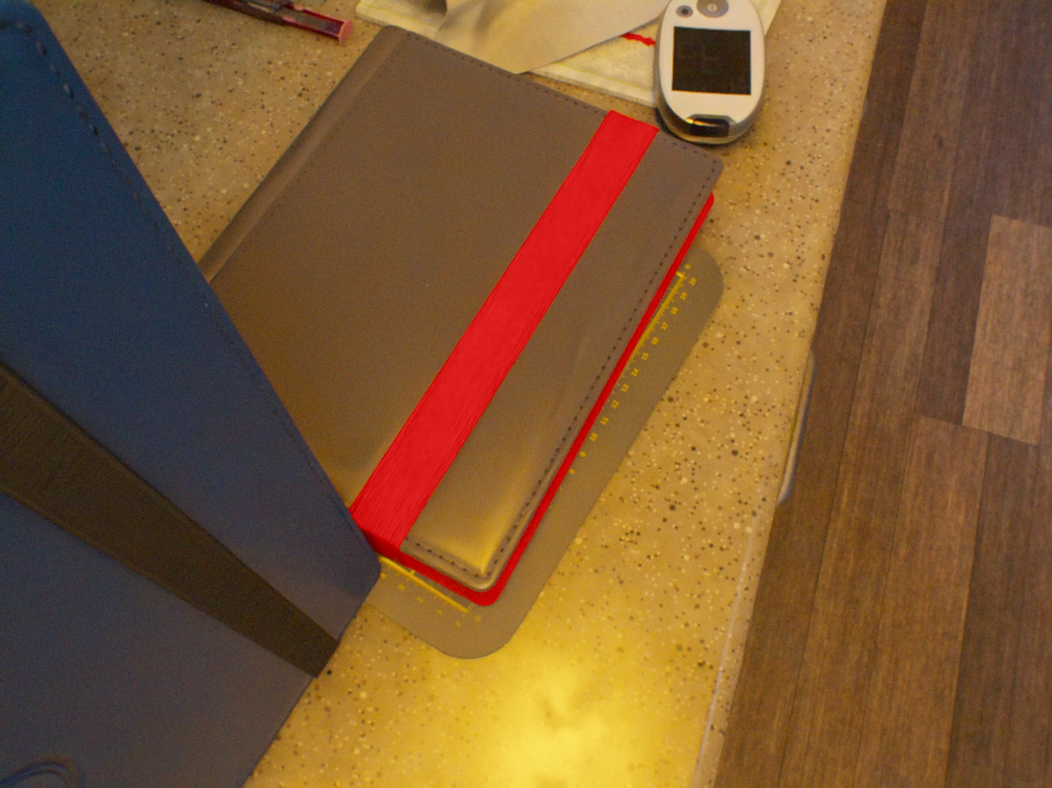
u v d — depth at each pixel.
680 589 0.435
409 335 0.447
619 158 0.487
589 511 0.447
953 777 1.239
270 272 0.463
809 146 0.536
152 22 0.584
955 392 1.464
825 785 1.238
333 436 0.427
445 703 0.416
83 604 0.223
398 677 0.421
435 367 0.440
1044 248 1.567
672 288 0.496
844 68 0.559
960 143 1.658
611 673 0.420
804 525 1.381
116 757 0.278
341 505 0.346
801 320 0.492
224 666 0.318
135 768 0.294
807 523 1.383
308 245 0.469
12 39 0.136
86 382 0.186
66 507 0.198
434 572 0.431
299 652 0.379
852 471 1.414
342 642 0.427
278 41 0.576
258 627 0.327
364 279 0.461
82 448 0.194
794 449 0.539
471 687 0.418
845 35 0.569
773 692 1.287
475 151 0.491
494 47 0.563
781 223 0.515
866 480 1.408
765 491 0.454
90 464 0.198
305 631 0.374
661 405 0.472
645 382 0.474
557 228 0.470
